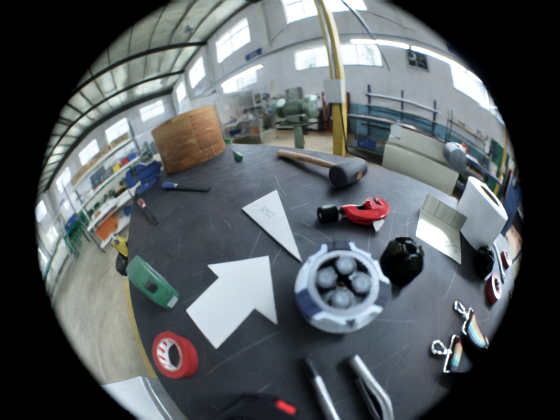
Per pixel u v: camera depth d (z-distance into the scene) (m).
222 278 0.190
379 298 0.108
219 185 0.413
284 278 0.183
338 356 0.102
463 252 0.128
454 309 0.078
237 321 0.144
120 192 1.655
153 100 10.936
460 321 0.058
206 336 0.128
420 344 0.075
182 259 0.223
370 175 0.355
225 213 0.304
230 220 0.284
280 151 0.506
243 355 0.114
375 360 0.086
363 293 0.122
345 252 0.155
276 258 0.208
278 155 0.540
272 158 0.521
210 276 0.195
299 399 0.070
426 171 0.651
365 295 0.127
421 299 0.116
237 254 0.221
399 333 0.098
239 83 6.293
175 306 0.158
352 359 0.089
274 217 0.267
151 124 12.672
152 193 0.508
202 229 0.275
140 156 1.696
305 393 0.075
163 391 0.070
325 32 0.386
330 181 0.347
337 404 0.057
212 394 0.071
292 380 0.089
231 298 0.167
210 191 0.394
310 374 0.087
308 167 0.422
